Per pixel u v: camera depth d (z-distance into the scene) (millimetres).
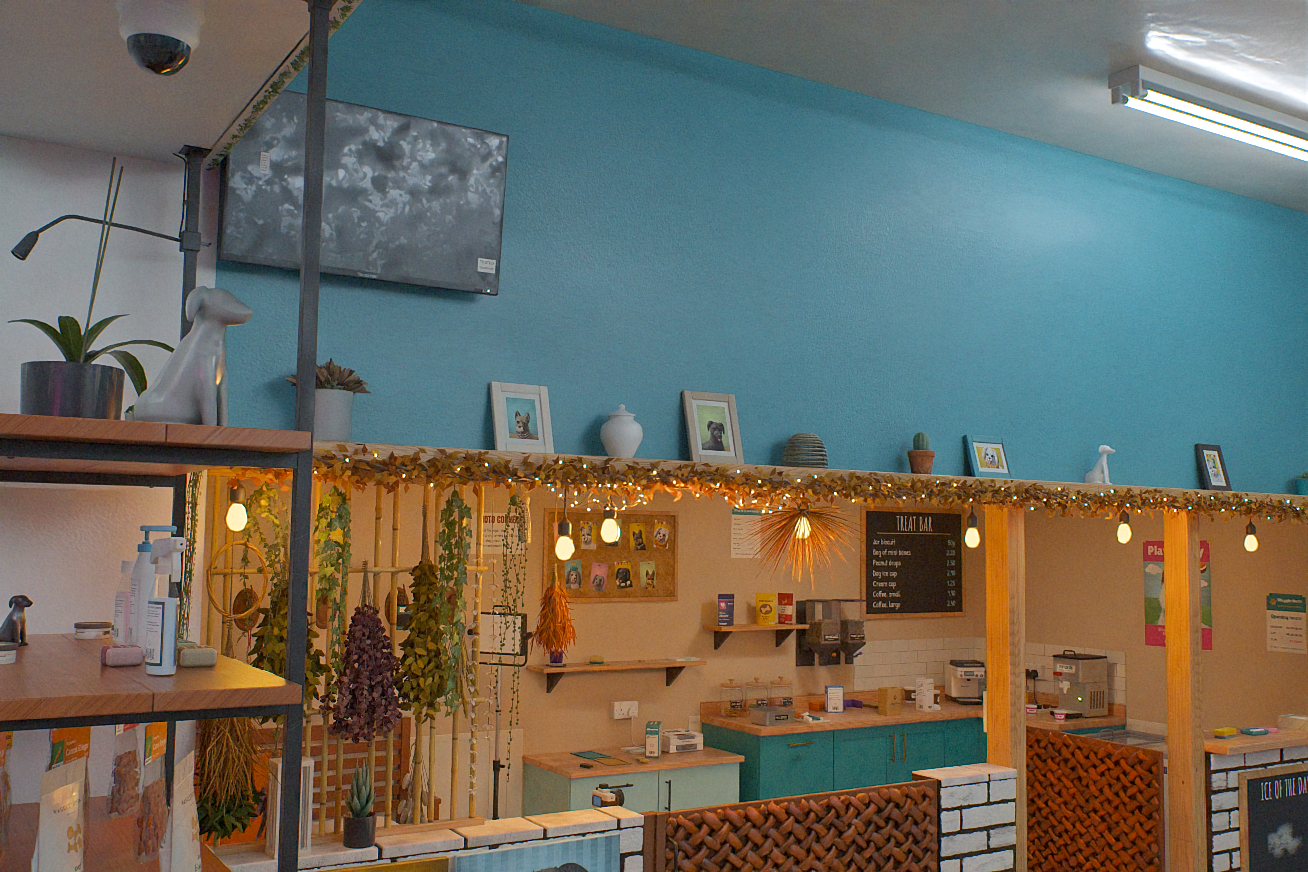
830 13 3500
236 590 5623
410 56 3272
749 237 3835
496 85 3402
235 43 2211
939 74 3941
